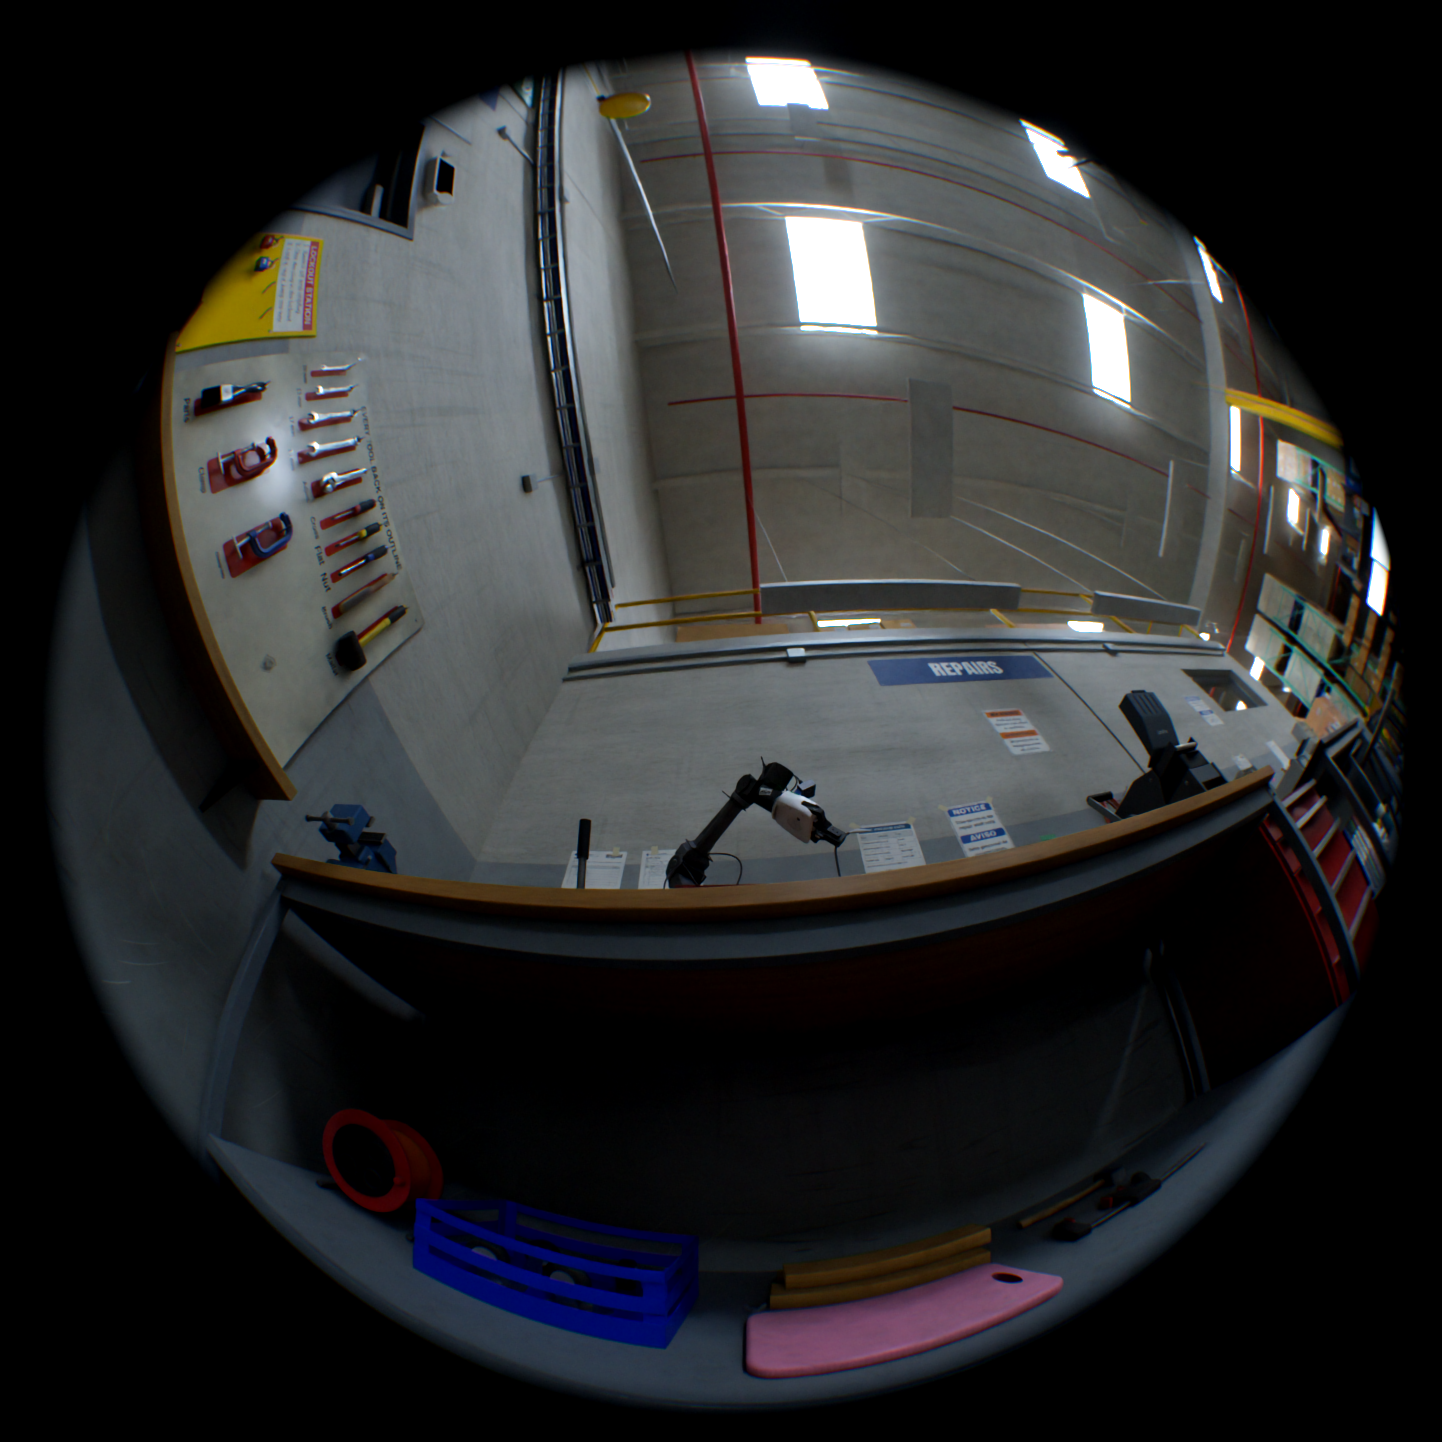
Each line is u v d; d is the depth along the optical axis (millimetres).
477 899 521
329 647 825
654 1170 672
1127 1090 523
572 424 2379
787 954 473
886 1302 169
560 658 2563
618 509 3980
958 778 1640
